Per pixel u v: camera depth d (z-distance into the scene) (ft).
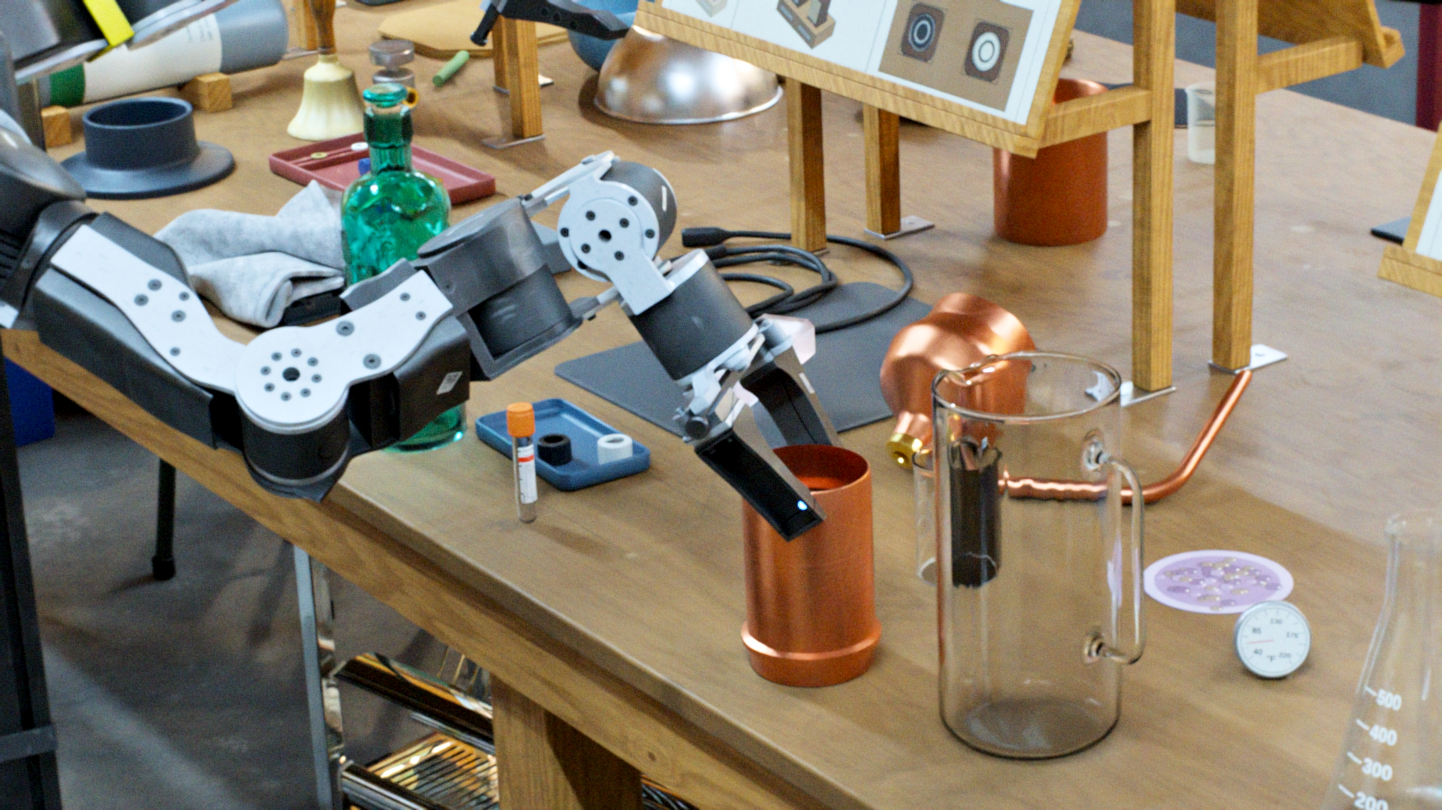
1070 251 8.420
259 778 12.158
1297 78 7.419
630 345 7.893
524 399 7.610
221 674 12.996
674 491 7.061
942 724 5.991
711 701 6.118
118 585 13.841
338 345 5.707
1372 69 11.572
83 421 15.637
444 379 5.824
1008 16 7.092
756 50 7.689
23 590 6.656
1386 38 7.529
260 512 7.668
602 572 6.684
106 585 13.846
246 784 12.119
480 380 5.885
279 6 10.091
